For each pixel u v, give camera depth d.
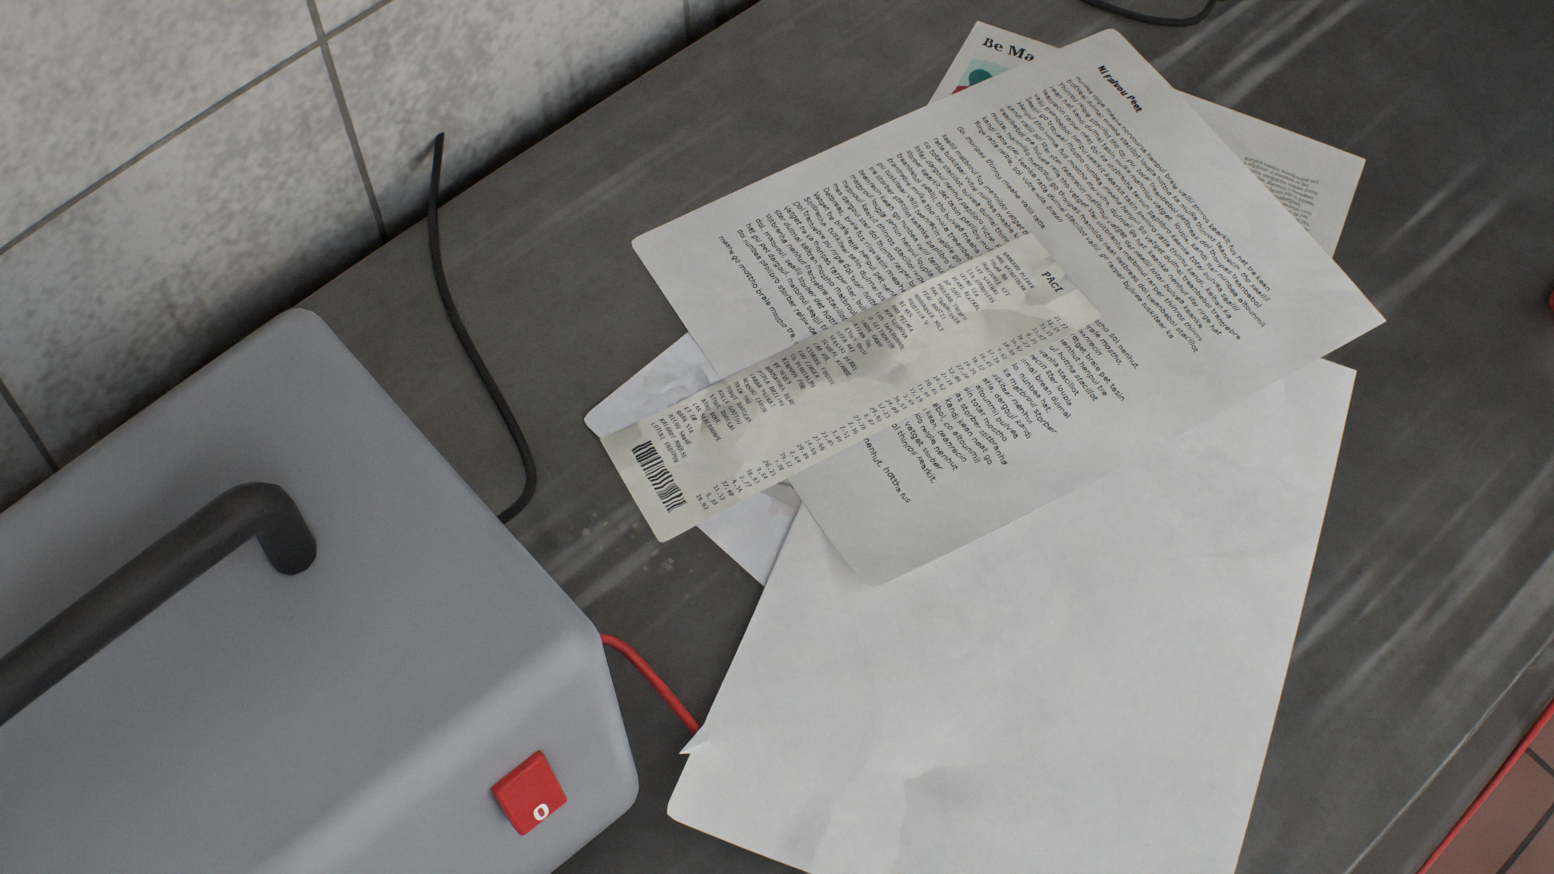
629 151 0.811
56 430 0.748
